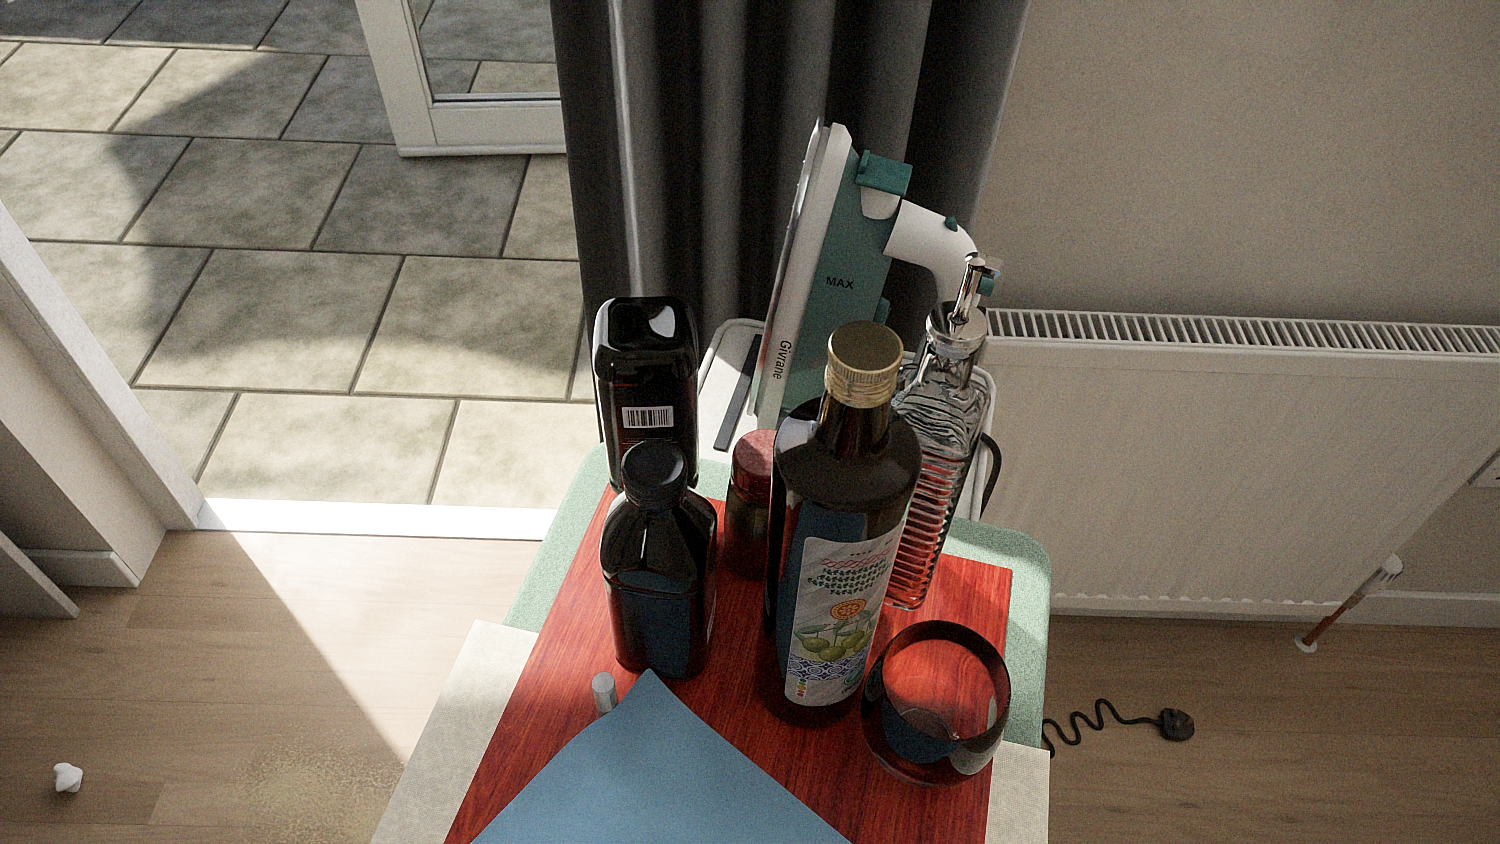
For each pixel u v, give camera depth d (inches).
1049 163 39.62
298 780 57.94
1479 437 47.39
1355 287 44.53
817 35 28.59
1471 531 59.63
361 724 60.35
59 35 113.41
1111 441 48.01
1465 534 59.89
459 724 24.35
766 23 34.51
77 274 86.50
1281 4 34.40
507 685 25.09
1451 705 63.84
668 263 38.84
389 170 98.37
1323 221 41.68
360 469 73.37
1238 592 59.08
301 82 108.61
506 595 66.71
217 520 69.66
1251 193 40.62
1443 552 61.48
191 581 66.54
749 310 45.16
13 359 54.04
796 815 23.12
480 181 97.70
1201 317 44.19
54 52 110.90
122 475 63.99
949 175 34.42
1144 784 59.64
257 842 55.57
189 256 88.63
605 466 29.94
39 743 58.86
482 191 96.62
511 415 77.44
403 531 69.61
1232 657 65.58
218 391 78.31
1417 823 58.67
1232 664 65.24
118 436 61.11
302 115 104.31
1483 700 64.16
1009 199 41.02
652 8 29.51
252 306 84.61
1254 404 45.84
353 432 75.71
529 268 89.23
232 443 74.56
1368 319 46.06
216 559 67.76
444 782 23.39
